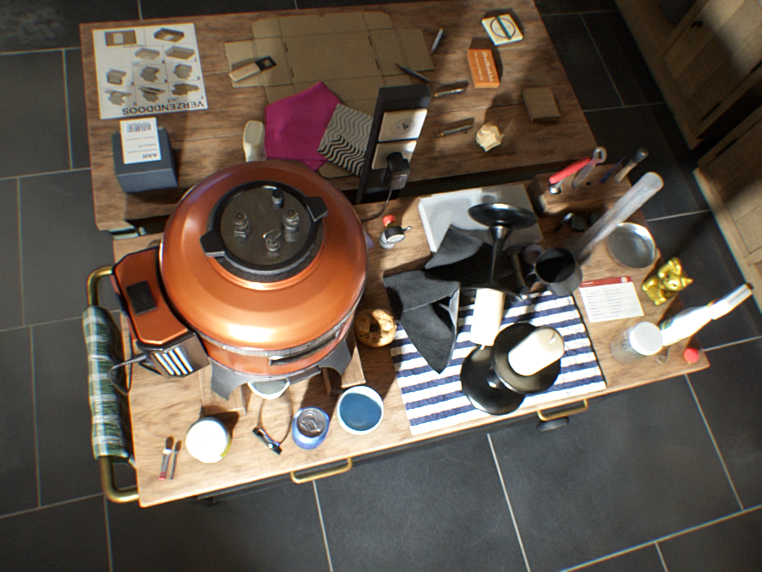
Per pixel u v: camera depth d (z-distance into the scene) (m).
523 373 1.037
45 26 2.394
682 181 2.619
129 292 0.759
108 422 1.128
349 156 1.420
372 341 1.176
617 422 2.136
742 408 2.238
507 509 1.957
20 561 1.682
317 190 0.802
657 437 2.138
